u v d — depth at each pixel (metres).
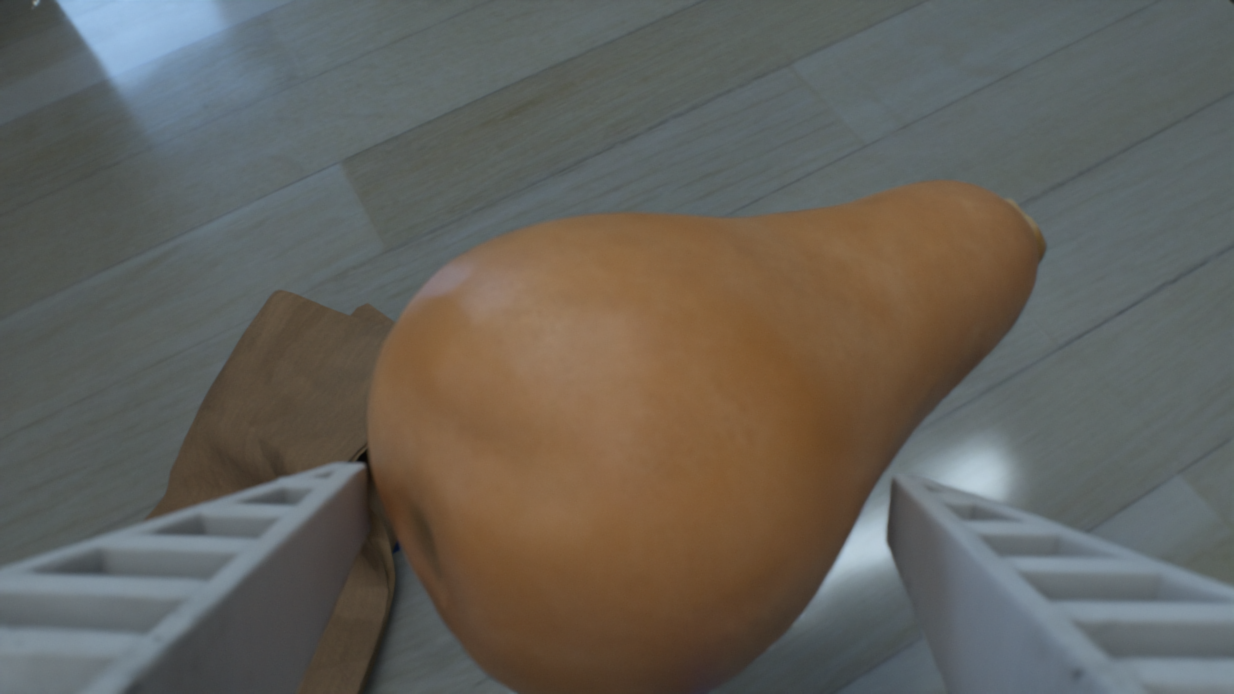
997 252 0.150
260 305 0.356
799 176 0.367
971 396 0.315
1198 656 0.085
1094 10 0.401
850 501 0.120
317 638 0.113
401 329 0.123
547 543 0.103
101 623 0.087
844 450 0.117
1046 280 0.335
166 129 0.408
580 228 0.120
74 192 0.393
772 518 0.107
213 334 0.351
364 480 0.132
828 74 0.393
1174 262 0.335
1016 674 0.088
